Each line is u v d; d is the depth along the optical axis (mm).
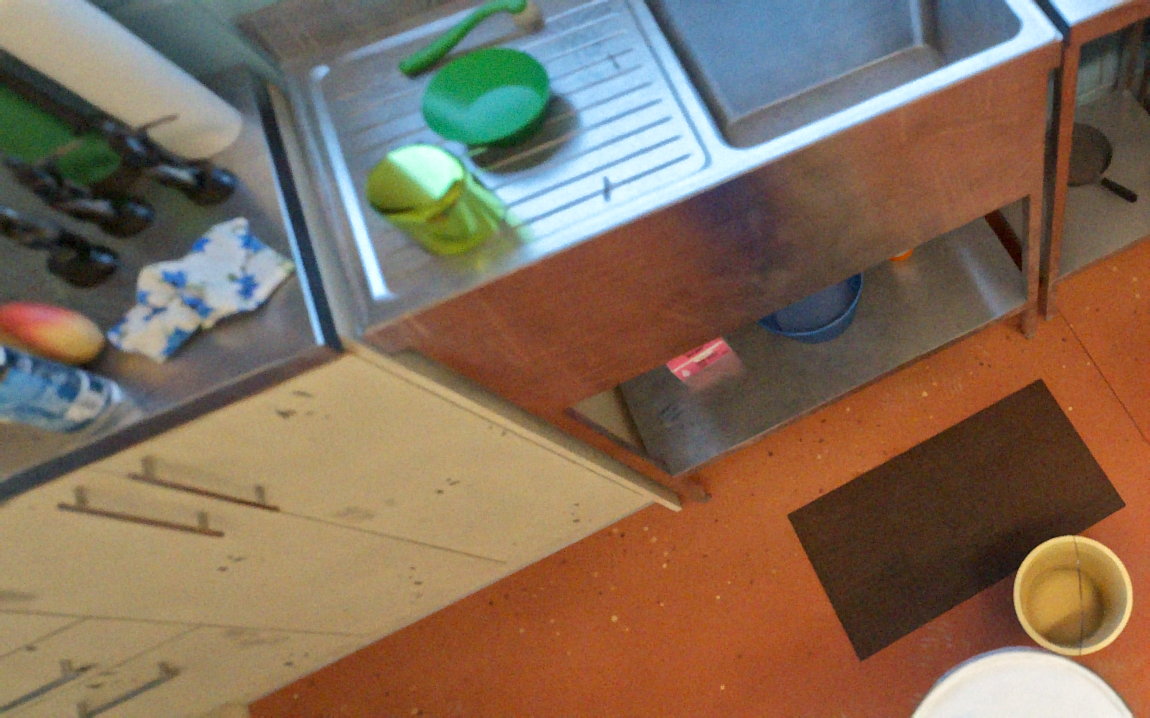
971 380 1799
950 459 1720
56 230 779
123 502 879
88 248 809
